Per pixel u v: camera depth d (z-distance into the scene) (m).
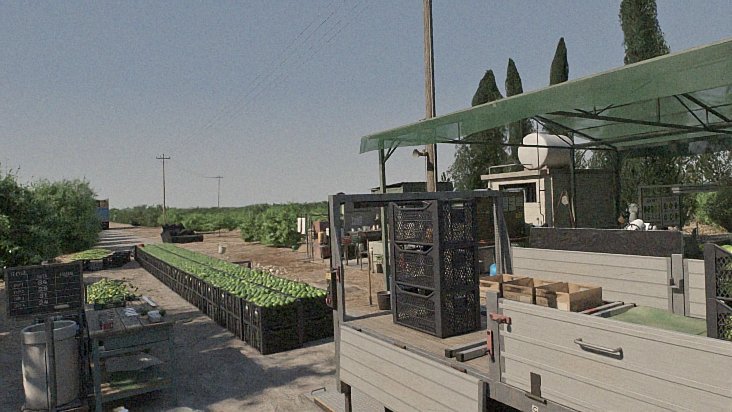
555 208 11.173
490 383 2.287
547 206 11.253
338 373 3.454
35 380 4.032
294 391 4.486
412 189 16.638
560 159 12.288
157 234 36.756
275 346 5.722
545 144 11.915
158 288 10.914
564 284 3.781
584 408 1.869
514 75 18.512
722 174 12.850
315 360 5.376
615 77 4.510
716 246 2.444
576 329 1.883
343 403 4.062
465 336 3.002
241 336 6.253
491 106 5.824
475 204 3.138
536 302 3.604
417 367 2.693
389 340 2.999
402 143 7.308
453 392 2.441
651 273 3.431
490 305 2.262
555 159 12.175
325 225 15.468
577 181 11.671
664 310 3.366
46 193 21.878
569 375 1.915
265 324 5.692
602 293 3.754
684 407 1.562
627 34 14.151
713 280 2.462
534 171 11.379
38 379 4.039
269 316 5.686
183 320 7.598
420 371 2.669
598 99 4.656
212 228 29.172
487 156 19.671
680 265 3.264
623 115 10.104
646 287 3.465
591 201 11.991
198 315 7.917
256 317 5.792
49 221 16.019
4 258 13.867
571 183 11.395
